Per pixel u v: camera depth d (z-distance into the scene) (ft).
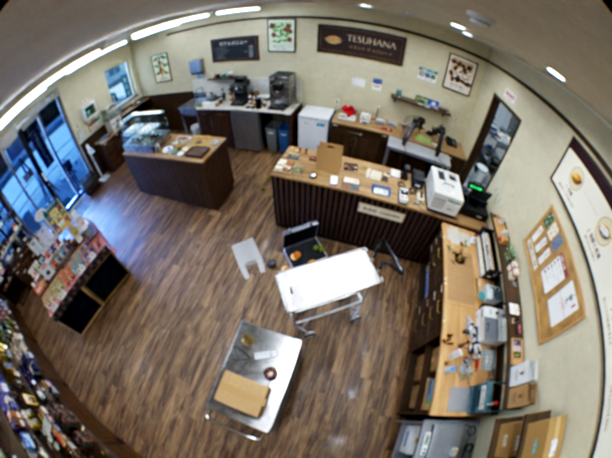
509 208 6.286
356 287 6.168
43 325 6.942
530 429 1.942
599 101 0.882
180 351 7.625
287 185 8.982
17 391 2.543
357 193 8.272
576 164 2.906
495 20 1.117
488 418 3.991
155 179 11.127
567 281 3.045
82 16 0.569
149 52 11.540
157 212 11.604
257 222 11.264
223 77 12.277
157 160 9.919
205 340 7.977
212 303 8.863
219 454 5.503
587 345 1.882
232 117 12.935
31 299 7.582
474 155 10.040
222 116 13.061
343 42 9.540
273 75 11.026
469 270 6.671
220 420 6.286
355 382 7.273
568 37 0.321
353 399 6.912
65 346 6.702
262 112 12.884
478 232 7.360
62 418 3.381
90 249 6.996
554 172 3.834
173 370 7.159
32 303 7.459
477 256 6.996
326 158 8.498
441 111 10.215
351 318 8.390
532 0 0.274
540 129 4.387
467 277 6.523
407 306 8.936
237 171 13.492
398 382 7.193
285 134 13.295
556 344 2.849
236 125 13.331
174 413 6.189
